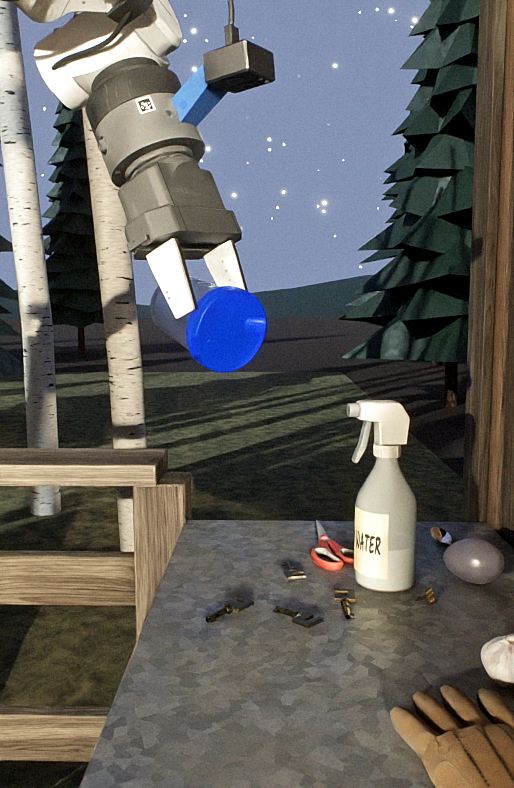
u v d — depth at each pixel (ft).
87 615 9.042
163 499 3.767
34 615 9.050
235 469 17.157
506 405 3.544
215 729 1.943
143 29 1.846
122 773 1.761
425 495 14.720
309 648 2.401
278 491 15.088
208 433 22.092
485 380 3.736
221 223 1.949
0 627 8.715
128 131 1.835
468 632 2.514
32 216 13.123
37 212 13.212
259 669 2.263
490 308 3.687
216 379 38.746
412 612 2.680
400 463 17.739
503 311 3.561
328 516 13.270
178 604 2.761
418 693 2.036
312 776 1.747
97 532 12.386
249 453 19.033
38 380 13.299
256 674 2.233
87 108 1.920
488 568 2.855
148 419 24.927
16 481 3.707
